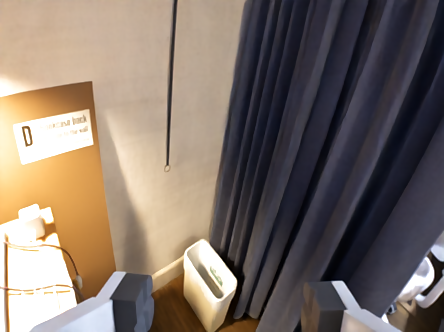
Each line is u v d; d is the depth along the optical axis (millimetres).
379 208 708
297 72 810
